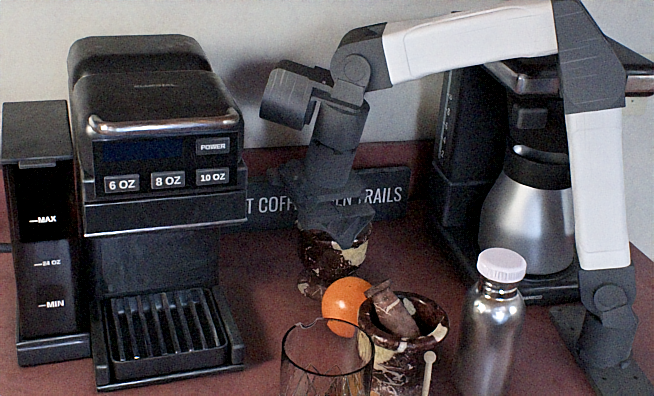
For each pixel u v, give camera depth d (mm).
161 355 923
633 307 1150
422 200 1401
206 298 1053
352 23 1259
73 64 942
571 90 854
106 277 1002
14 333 1004
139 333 995
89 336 954
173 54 965
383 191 1303
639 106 1468
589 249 946
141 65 943
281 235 1262
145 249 1002
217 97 856
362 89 891
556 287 1120
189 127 790
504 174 1126
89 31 1159
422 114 1363
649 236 1625
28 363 944
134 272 1011
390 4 1262
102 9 1150
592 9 1362
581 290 965
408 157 1368
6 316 1033
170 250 1014
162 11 1174
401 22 914
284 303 1100
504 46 867
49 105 974
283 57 1254
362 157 1344
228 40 1219
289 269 1177
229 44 1222
